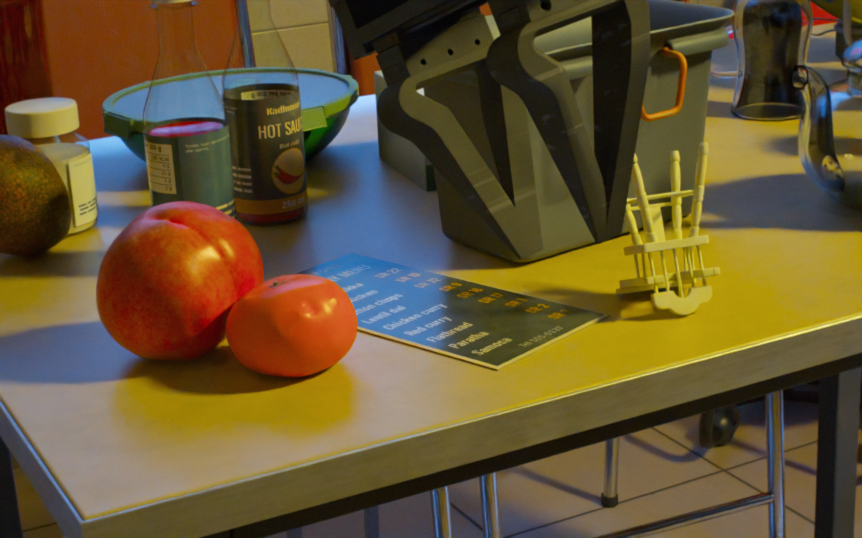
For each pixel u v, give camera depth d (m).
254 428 0.777
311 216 1.126
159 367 0.861
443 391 0.810
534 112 0.501
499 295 0.941
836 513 1.844
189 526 0.716
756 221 1.061
